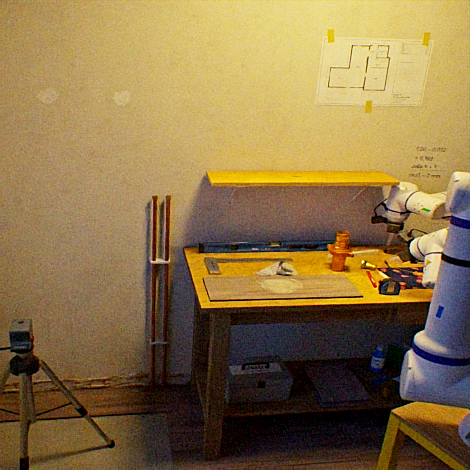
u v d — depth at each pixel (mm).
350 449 2513
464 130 2519
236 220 2548
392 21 2269
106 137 2303
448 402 1601
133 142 2328
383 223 2664
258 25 2201
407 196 2385
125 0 2096
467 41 2348
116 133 2302
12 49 2112
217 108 2318
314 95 2353
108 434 2547
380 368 2719
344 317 2200
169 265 2597
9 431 2535
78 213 2426
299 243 2550
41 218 2411
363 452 2499
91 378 2804
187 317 2732
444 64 2376
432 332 1580
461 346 1560
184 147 2368
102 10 2099
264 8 2178
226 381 2442
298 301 2108
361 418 2714
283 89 2323
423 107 2445
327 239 2658
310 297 2128
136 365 2810
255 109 2342
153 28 2151
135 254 2548
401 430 1787
